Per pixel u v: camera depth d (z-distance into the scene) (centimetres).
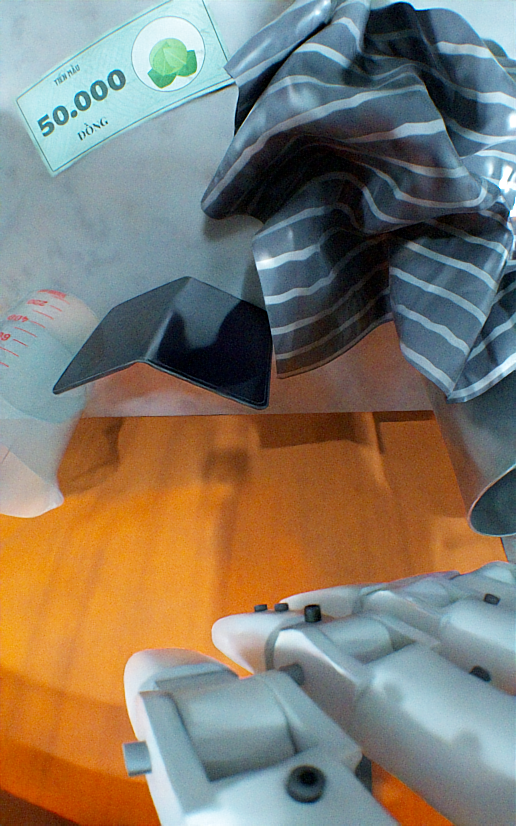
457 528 26.7
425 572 24.4
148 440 37.5
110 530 29.6
